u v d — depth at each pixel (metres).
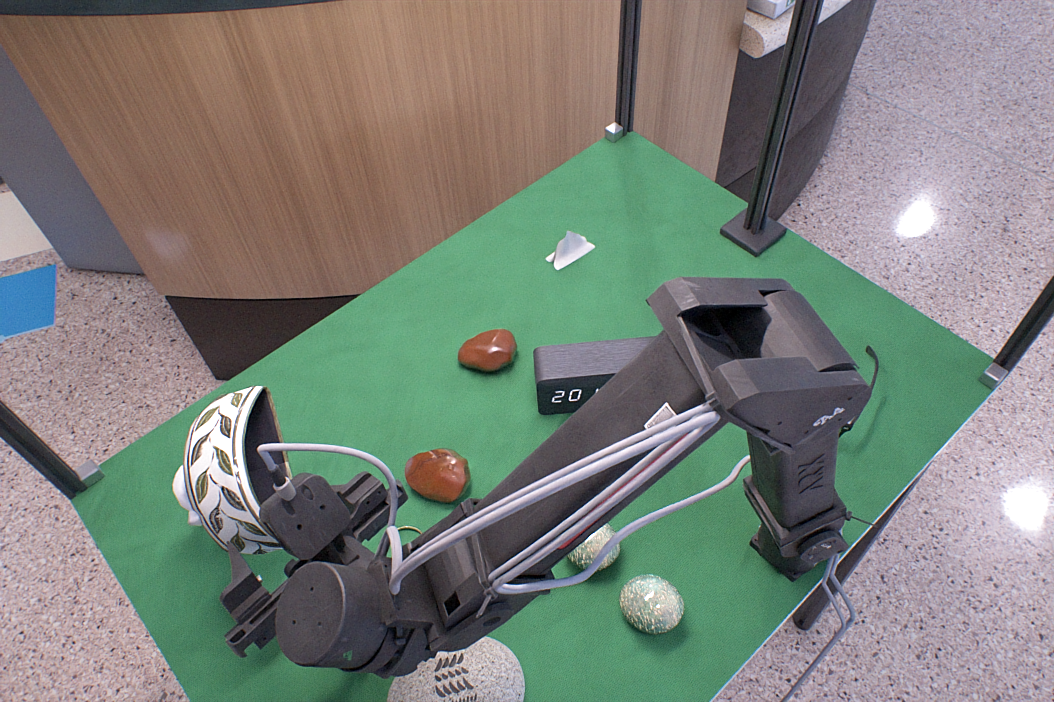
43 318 2.139
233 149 1.395
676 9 1.397
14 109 1.786
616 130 1.156
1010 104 2.513
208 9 1.192
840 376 0.452
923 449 0.856
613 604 0.770
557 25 1.319
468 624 0.529
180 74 1.275
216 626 0.771
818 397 0.446
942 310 2.044
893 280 2.109
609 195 1.103
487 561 0.513
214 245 1.587
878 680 1.528
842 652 1.560
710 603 0.767
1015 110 2.495
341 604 0.500
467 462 0.839
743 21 1.510
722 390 0.420
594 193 1.107
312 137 1.384
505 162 1.505
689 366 0.437
